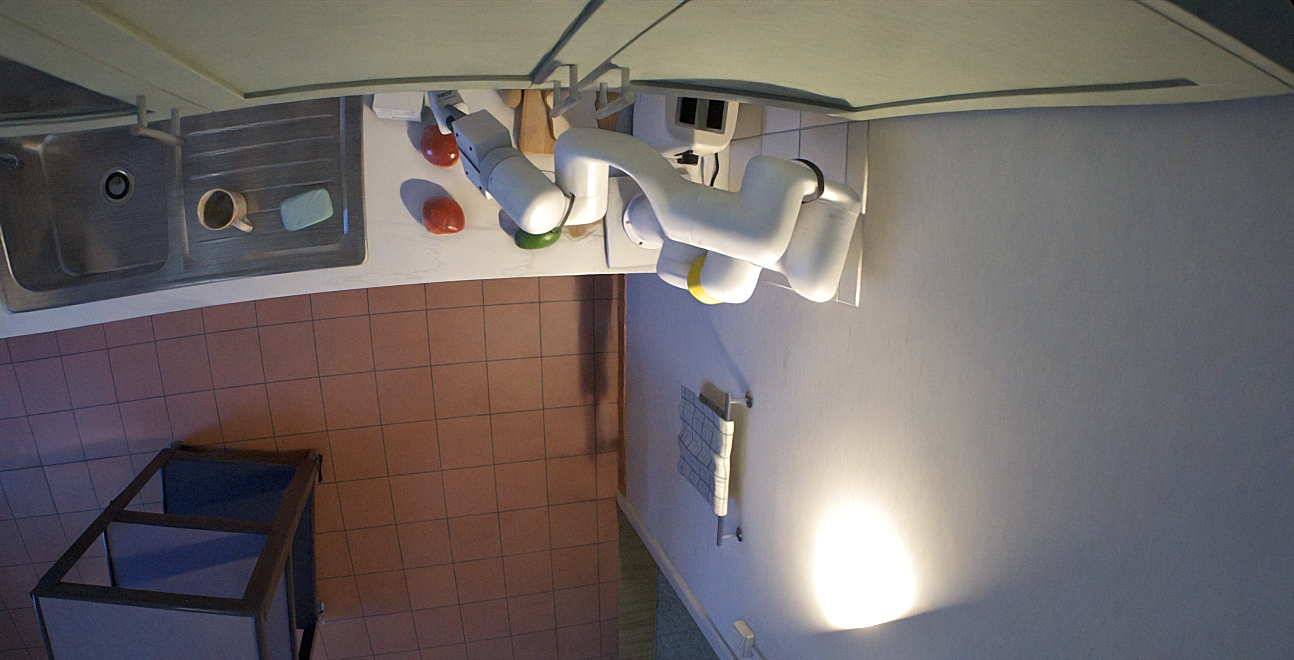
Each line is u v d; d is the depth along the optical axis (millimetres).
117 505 1422
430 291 2107
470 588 2552
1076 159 573
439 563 2469
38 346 1656
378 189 1162
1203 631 484
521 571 2601
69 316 1006
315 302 1985
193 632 1190
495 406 2327
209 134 1002
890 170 884
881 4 382
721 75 693
